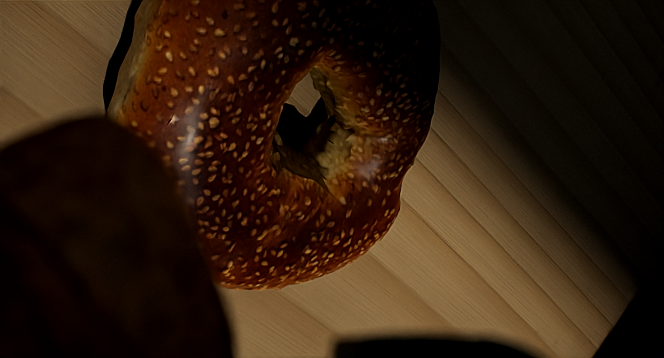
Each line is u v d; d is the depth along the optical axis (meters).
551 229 0.409
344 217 0.320
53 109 0.285
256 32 0.271
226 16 0.268
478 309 0.406
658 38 0.398
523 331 0.426
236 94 0.275
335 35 0.285
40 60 0.278
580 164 0.403
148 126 0.274
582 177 0.407
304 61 0.284
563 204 0.407
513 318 0.419
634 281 0.452
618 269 0.442
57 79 0.282
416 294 0.386
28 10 0.270
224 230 0.295
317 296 0.362
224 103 0.274
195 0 0.268
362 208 0.323
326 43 0.286
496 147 0.376
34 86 0.280
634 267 0.448
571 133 0.394
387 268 0.373
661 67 0.405
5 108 0.278
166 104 0.271
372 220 0.328
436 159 0.364
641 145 0.418
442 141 0.362
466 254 0.391
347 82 0.302
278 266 0.314
